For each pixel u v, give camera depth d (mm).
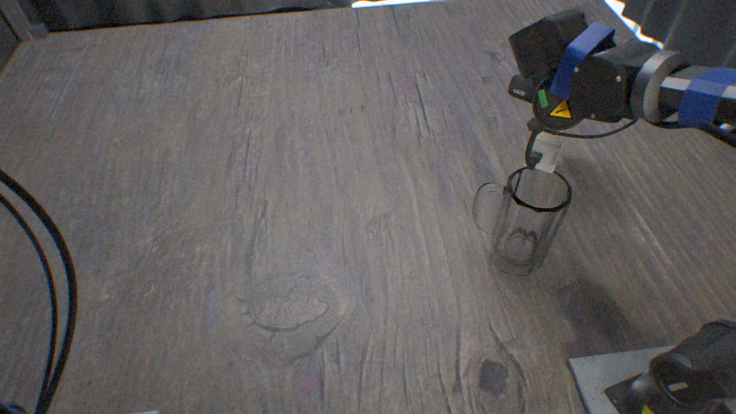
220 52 1096
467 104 949
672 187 795
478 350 625
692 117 359
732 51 861
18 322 671
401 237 746
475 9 1186
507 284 687
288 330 651
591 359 603
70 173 858
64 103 991
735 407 571
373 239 745
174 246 748
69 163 875
